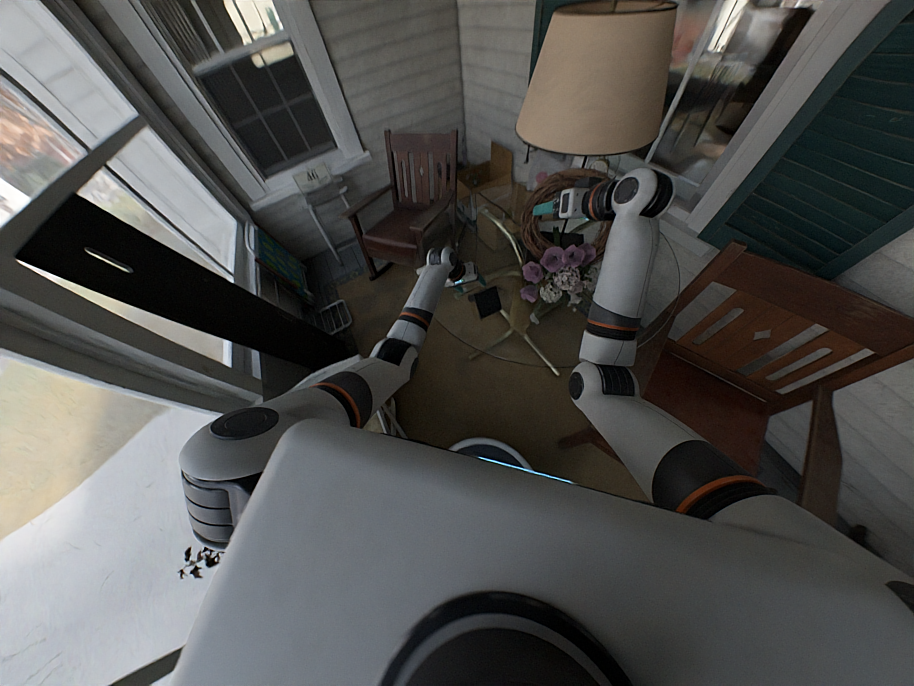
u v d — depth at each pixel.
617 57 0.408
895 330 0.504
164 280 0.790
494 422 1.393
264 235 1.838
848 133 0.522
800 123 0.587
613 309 0.353
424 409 1.490
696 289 0.792
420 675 0.065
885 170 0.496
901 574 0.100
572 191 0.396
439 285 0.589
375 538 0.094
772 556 0.073
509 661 0.058
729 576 0.071
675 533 0.082
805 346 0.672
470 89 1.895
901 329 0.495
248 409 0.204
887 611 0.058
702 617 0.067
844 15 0.453
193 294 0.874
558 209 0.432
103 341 0.542
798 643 0.059
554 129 0.527
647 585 0.074
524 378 1.498
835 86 0.498
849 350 0.597
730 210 0.849
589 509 0.091
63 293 0.473
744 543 0.078
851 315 0.558
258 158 1.706
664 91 0.468
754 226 0.809
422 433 1.418
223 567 0.095
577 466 1.219
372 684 0.070
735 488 0.176
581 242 0.981
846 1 0.449
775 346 0.731
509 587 0.080
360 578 0.087
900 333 0.499
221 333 0.897
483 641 0.068
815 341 0.647
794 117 0.592
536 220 0.868
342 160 1.963
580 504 0.093
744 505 0.159
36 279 0.427
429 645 0.074
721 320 1.111
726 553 0.076
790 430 1.008
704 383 0.896
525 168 1.808
